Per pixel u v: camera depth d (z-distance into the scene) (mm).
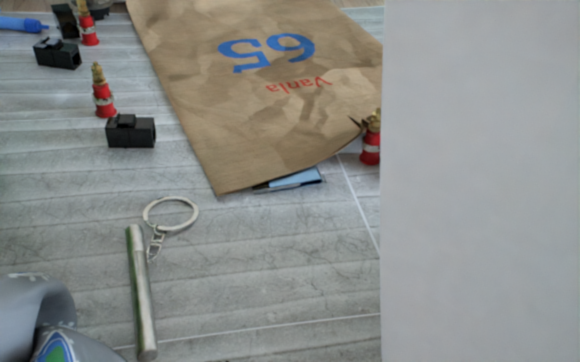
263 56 489
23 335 181
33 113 402
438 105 154
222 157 367
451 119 153
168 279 285
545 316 159
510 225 156
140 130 364
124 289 279
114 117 373
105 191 338
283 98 432
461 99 150
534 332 165
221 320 266
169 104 421
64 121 396
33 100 416
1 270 287
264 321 266
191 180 349
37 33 503
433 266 180
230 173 351
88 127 392
